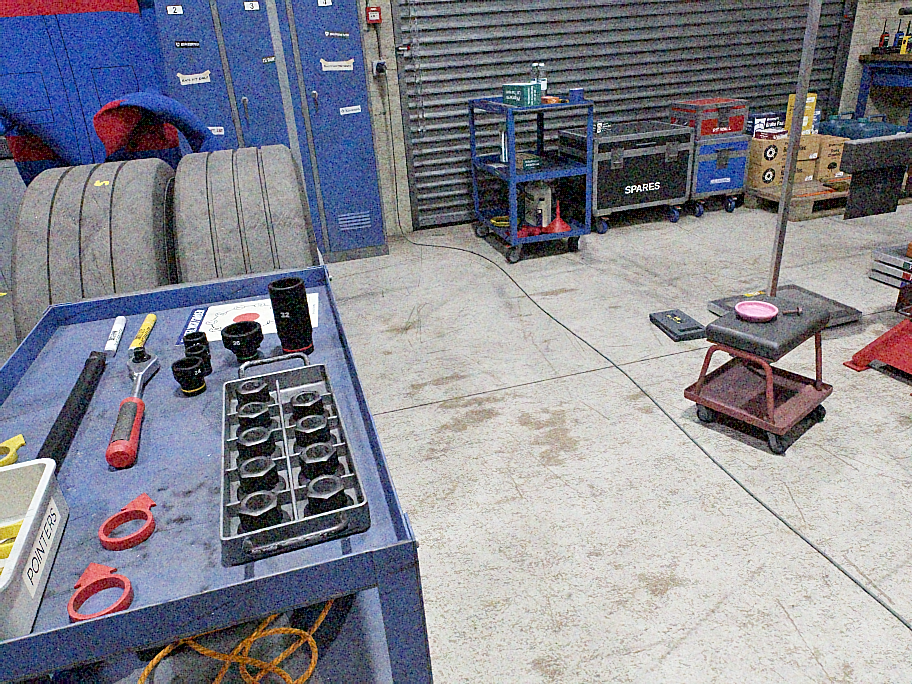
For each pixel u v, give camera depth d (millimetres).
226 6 3366
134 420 719
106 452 663
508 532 1763
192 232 1391
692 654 1387
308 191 3855
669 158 4160
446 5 4150
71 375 885
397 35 4112
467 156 4579
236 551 529
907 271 3046
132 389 796
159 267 1366
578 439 2143
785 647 1388
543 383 2500
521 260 3876
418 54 4212
